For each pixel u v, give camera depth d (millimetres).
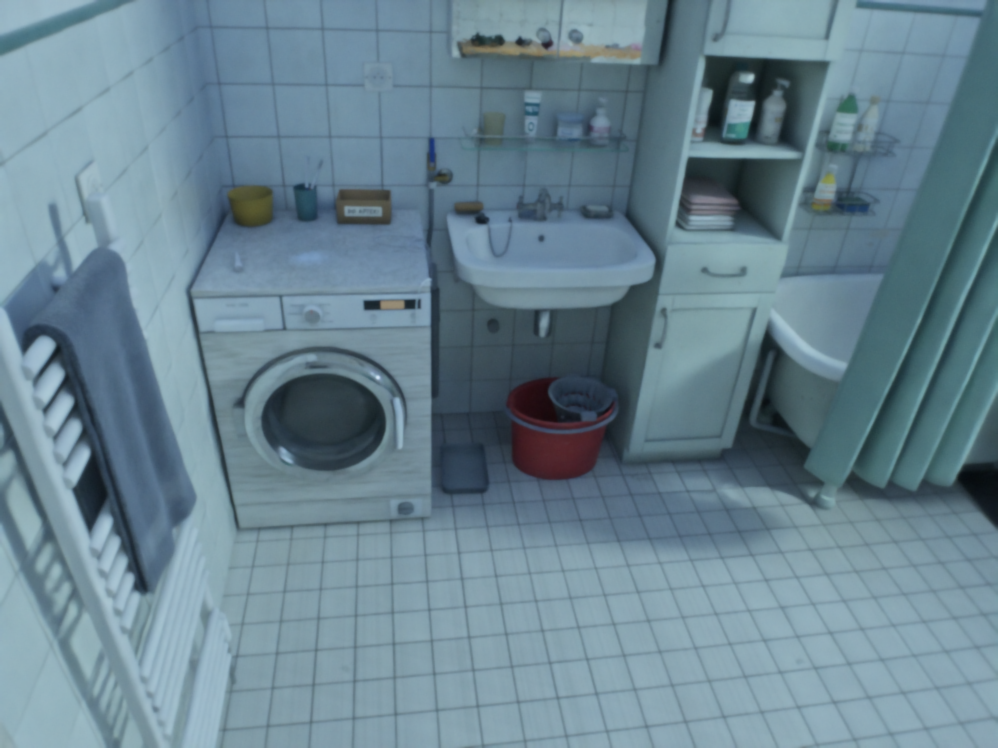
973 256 1610
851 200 2473
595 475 2552
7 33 957
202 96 1990
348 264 1938
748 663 1932
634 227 2367
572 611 2051
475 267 1987
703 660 1934
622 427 2570
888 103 2365
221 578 2023
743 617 2061
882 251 2686
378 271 1911
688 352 2322
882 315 1760
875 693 1868
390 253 2011
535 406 2615
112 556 1010
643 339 2322
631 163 2357
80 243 1171
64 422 939
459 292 2528
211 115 2089
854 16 2193
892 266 1710
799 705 1831
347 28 2016
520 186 2347
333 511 2244
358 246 2040
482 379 2746
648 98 2193
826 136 2317
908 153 2477
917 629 2048
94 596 989
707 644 1978
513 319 2620
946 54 2299
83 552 946
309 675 1836
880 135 2425
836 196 2530
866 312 2727
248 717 1730
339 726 1726
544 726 1754
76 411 935
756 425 2536
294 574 2110
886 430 1923
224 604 2005
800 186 2066
